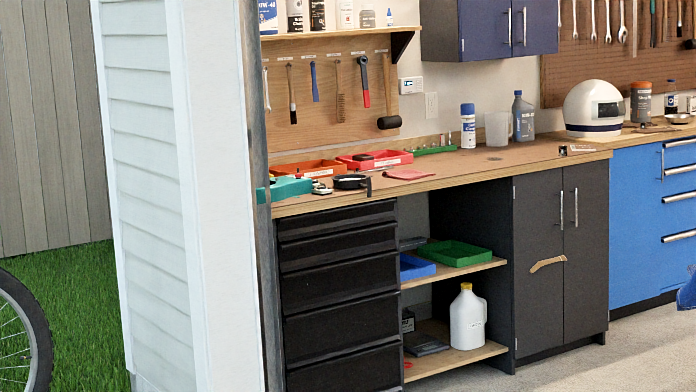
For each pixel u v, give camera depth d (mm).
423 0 4145
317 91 3892
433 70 4270
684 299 2787
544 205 3971
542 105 4639
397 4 4115
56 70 6320
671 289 4772
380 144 4146
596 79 4509
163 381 3495
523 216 3915
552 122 4714
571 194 4049
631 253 4539
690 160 4720
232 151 2983
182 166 2975
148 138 3293
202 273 2997
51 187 6405
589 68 4767
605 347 4298
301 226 3361
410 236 4328
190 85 2877
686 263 4815
